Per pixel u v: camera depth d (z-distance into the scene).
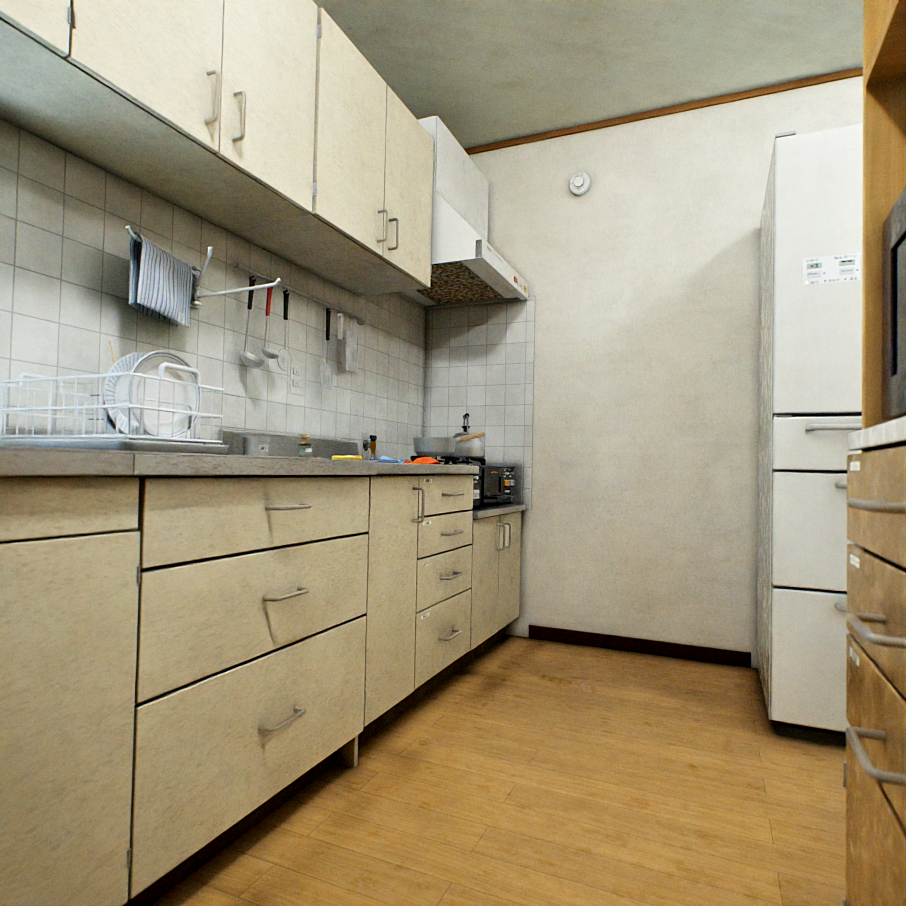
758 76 2.621
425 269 2.518
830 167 1.925
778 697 1.933
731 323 2.726
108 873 0.987
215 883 1.214
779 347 1.965
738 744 1.890
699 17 2.290
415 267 2.435
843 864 1.315
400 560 1.893
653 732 1.964
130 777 1.023
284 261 2.245
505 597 2.842
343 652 1.606
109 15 1.219
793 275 1.956
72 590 0.928
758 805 1.543
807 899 1.204
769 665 2.010
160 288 1.614
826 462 1.902
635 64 2.561
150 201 1.714
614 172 2.957
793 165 1.966
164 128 1.383
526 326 3.105
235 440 2.001
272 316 2.187
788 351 1.954
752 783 1.652
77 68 1.178
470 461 3.013
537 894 1.202
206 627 1.173
